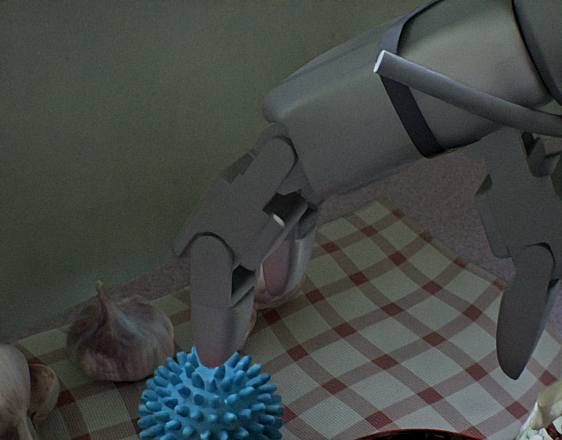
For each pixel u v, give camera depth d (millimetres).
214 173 662
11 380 435
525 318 301
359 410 493
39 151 555
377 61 253
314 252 607
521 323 303
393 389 507
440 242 618
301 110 270
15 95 526
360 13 683
